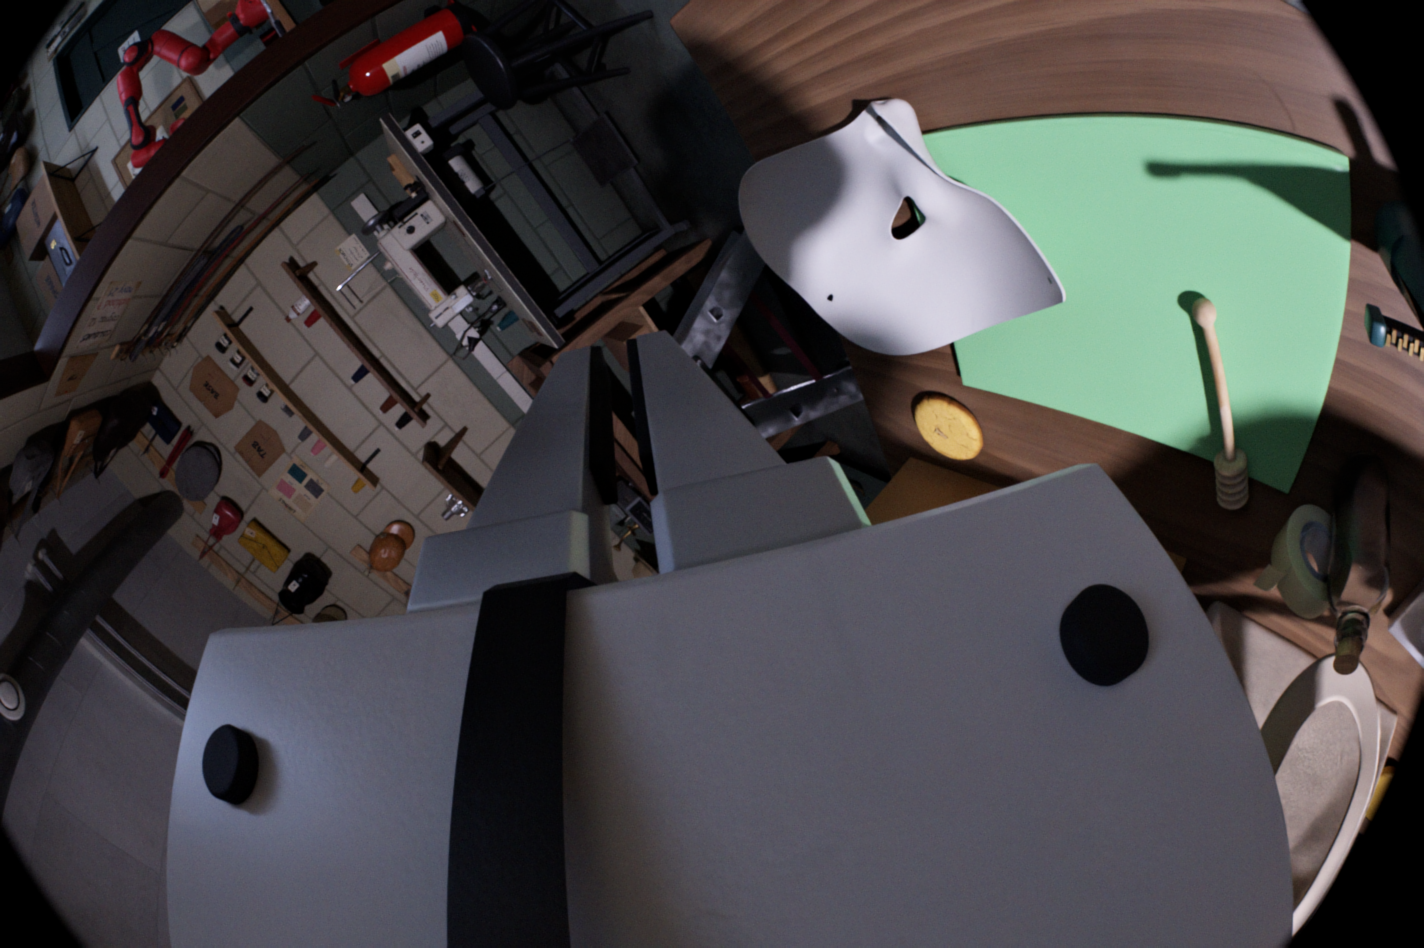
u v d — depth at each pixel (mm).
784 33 178
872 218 232
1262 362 85
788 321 1791
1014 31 97
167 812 529
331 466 1709
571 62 1365
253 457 1547
